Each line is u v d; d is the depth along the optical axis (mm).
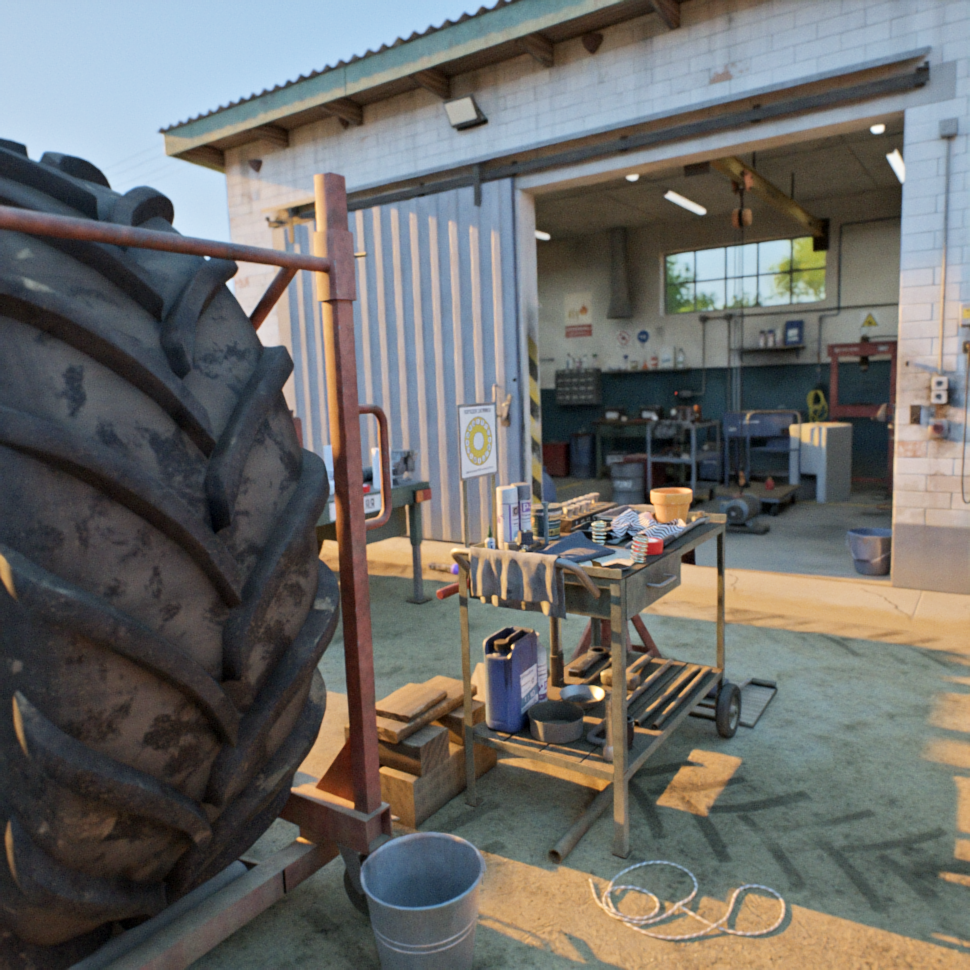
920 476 4521
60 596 1115
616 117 5294
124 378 1273
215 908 1724
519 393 5931
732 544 6032
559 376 10659
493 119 5843
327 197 1670
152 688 1258
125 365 1260
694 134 5009
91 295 1309
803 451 7873
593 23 5202
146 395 1293
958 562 4465
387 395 6641
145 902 1442
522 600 2037
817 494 7783
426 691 2545
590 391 10419
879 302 8520
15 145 1561
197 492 1319
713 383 9681
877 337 8577
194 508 1310
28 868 1231
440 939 1605
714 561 5498
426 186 6175
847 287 8683
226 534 1356
